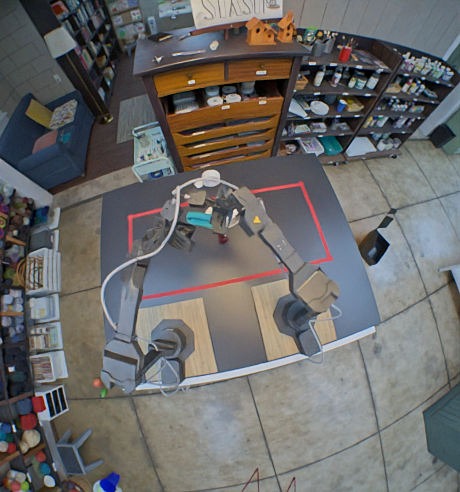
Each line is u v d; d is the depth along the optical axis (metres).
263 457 1.235
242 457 1.239
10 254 1.373
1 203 1.354
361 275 0.882
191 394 1.435
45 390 1.227
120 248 0.941
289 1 0.791
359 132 1.726
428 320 1.554
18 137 1.537
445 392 1.281
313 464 1.185
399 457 1.110
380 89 1.205
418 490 0.916
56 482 0.849
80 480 1.038
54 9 1.141
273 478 1.155
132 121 2.450
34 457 0.879
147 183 1.061
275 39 0.697
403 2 0.697
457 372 1.333
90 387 1.419
